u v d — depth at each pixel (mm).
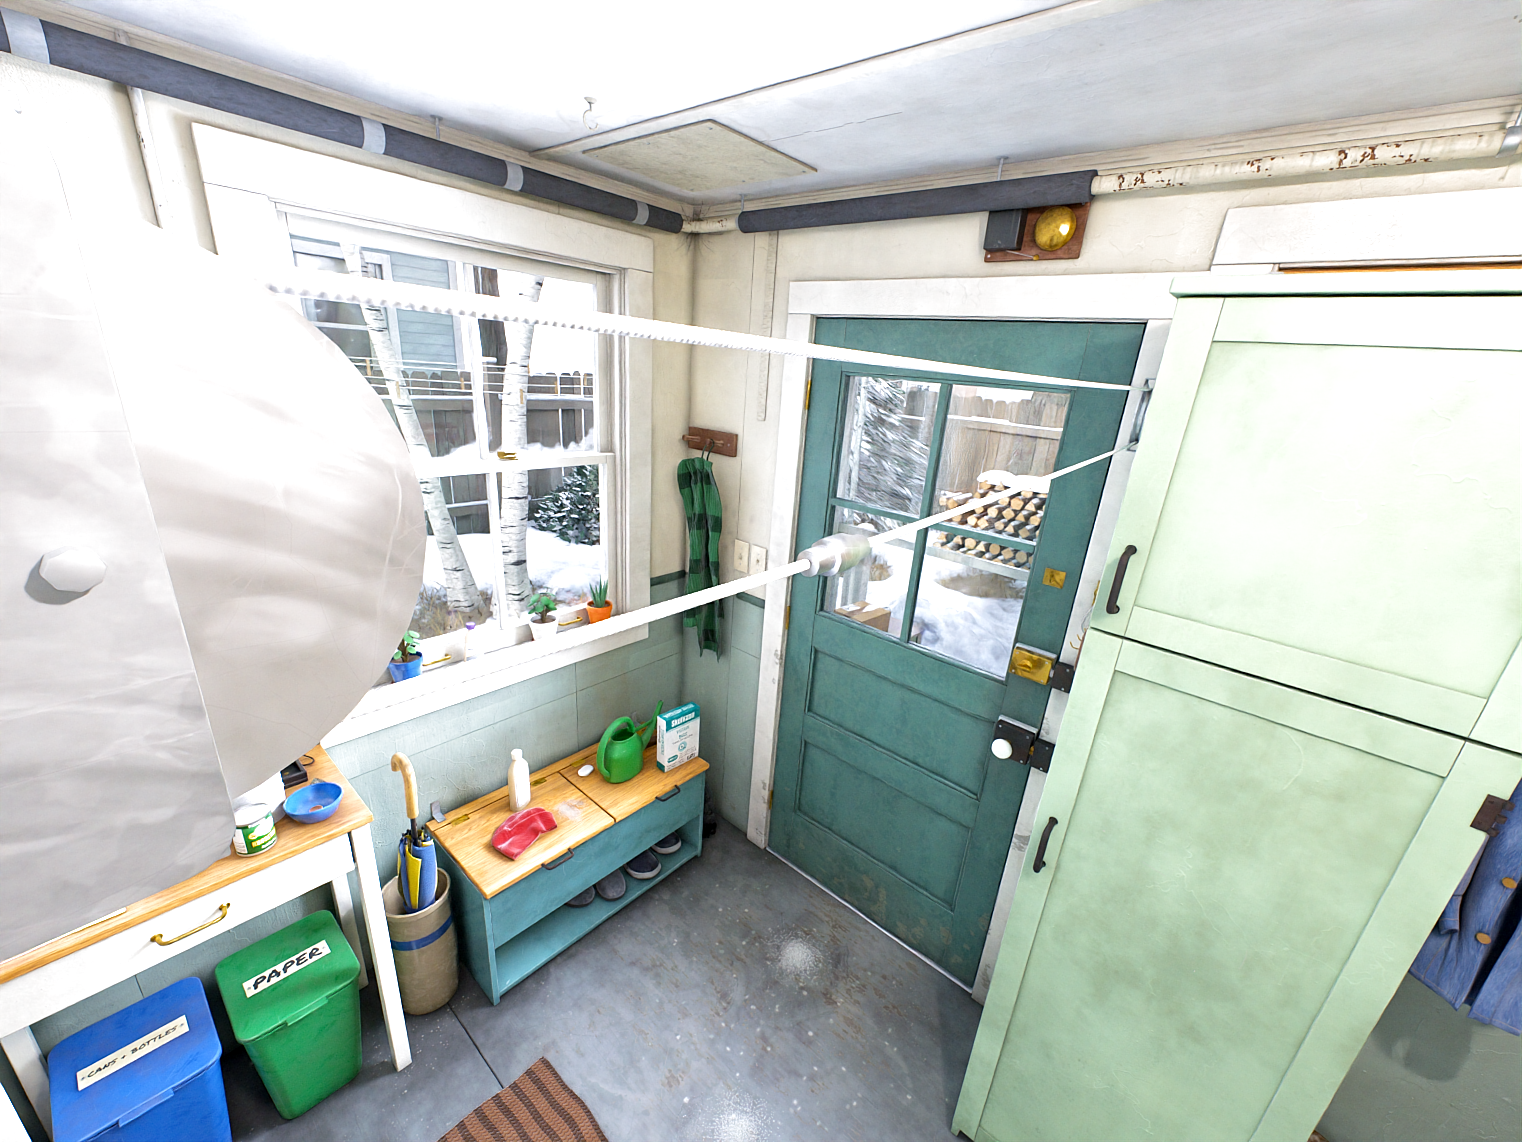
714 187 1775
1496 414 763
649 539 2305
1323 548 895
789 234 1865
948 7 836
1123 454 1396
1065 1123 1387
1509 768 816
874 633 1980
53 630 110
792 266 1882
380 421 146
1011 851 1795
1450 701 839
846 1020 1904
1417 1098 1310
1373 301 806
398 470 152
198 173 1199
